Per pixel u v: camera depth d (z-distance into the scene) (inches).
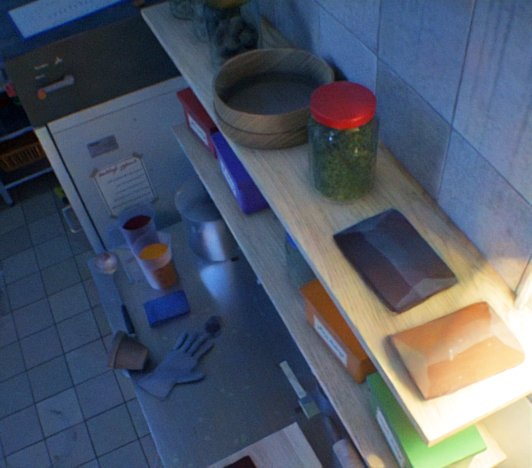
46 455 97.41
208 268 72.16
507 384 28.35
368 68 35.11
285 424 61.20
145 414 62.30
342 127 30.03
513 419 37.38
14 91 58.64
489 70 25.13
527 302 30.52
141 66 60.39
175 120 68.06
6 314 113.20
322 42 39.23
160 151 70.64
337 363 44.70
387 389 38.65
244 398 62.89
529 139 24.85
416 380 28.07
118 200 73.48
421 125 32.61
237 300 69.50
